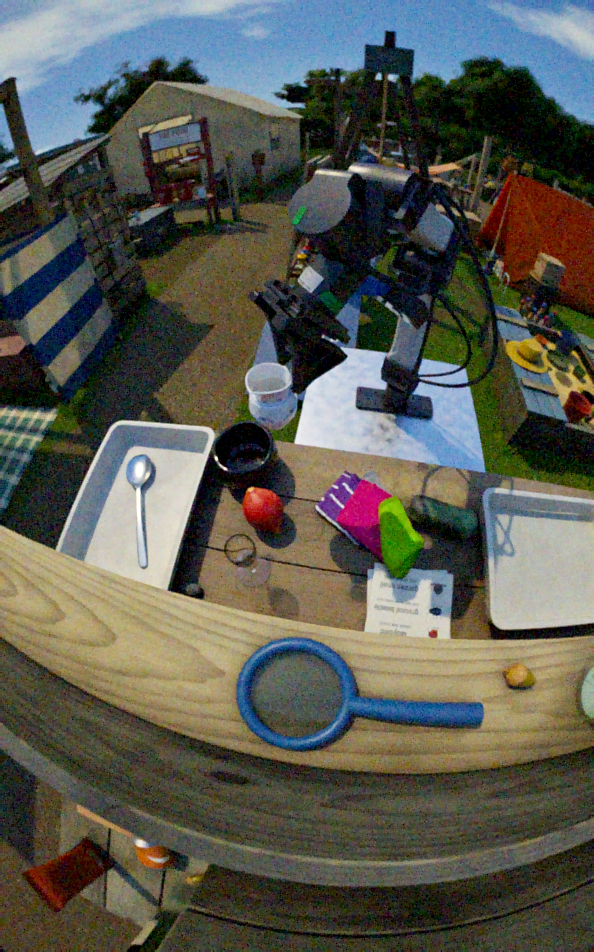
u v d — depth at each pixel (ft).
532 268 8.008
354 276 0.935
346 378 2.783
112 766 0.349
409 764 0.582
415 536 1.841
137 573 1.774
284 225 11.343
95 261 5.770
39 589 0.810
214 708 0.673
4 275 3.316
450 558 1.812
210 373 6.283
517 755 0.549
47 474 5.107
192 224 12.212
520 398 4.804
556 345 5.990
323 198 0.666
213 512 1.998
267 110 12.089
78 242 4.740
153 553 1.843
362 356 2.943
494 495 1.853
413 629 1.592
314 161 4.621
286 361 1.312
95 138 16.808
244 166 13.999
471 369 6.327
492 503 1.917
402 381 2.185
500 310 6.004
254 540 1.902
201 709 0.669
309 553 1.858
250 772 0.510
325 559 1.837
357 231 0.738
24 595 0.793
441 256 1.414
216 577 1.784
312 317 0.969
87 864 0.578
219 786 0.410
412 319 1.057
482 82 27.195
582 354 6.121
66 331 5.204
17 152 2.413
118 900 0.529
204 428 2.115
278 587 1.756
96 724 0.495
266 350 5.916
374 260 0.911
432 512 1.799
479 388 6.030
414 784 0.506
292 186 16.672
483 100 31.803
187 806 0.309
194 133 8.347
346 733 0.639
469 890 0.321
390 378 2.241
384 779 0.543
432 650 0.741
